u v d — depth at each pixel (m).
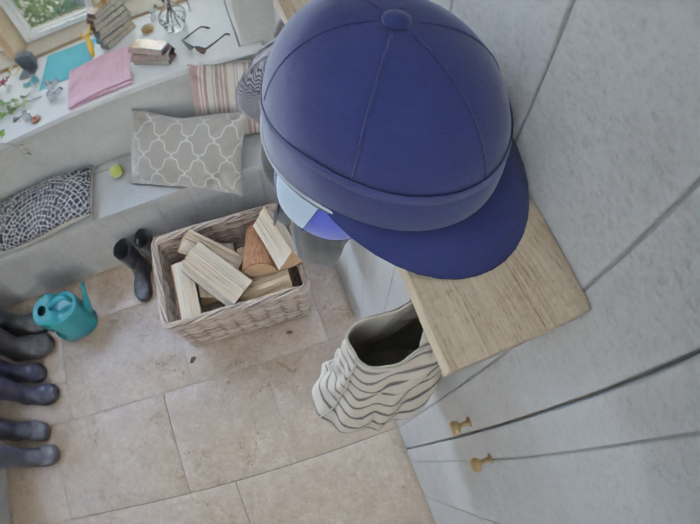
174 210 1.931
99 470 1.720
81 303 1.872
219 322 1.792
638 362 0.326
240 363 1.949
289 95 0.334
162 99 1.701
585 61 0.283
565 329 0.433
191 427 1.825
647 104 0.242
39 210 1.649
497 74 0.327
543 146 0.378
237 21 1.512
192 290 1.747
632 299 0.318
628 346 0.336
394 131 0.302
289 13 0.544
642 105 0.247
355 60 0.297
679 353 0.274
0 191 1.692
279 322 2.018
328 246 1.335
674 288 0.267
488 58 0.323
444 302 0.379
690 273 0.248
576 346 0.420
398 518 1.678
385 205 0.346
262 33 1.603
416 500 1.710
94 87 1.539
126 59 1.604
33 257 1.784
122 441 1.783
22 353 1.831
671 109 0.223
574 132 0.329
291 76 0.328
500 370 0.631
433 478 1.400
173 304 1.832
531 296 0.381
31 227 1.644
